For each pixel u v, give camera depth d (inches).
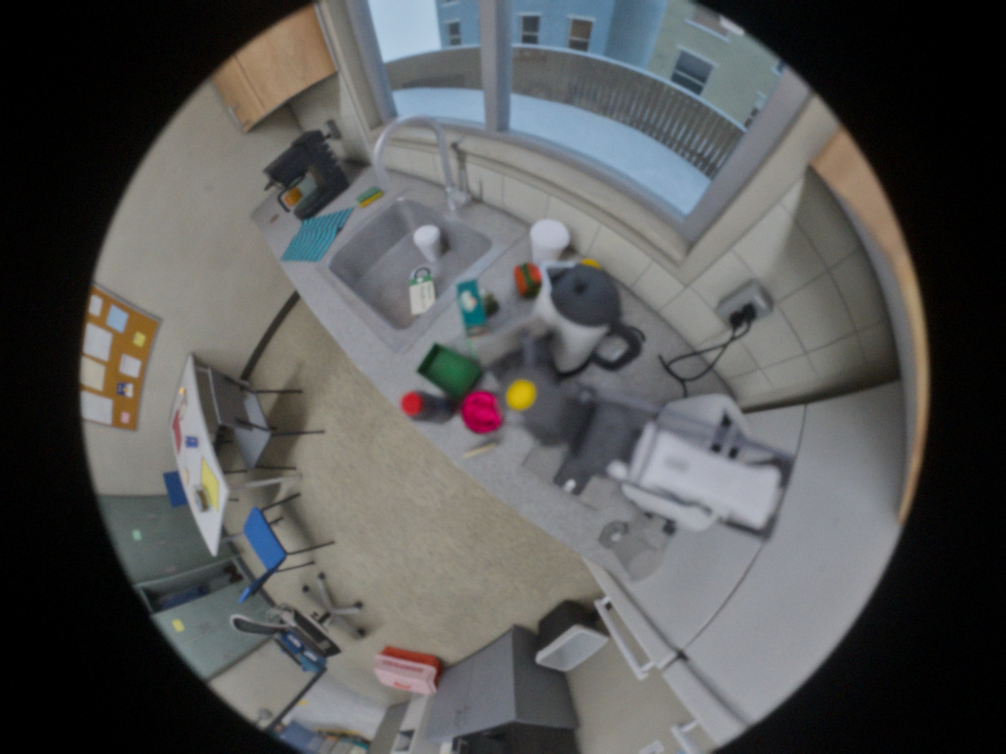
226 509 45.93
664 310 21.22
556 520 18.51
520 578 47.65
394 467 53.13
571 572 47.83
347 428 54.77
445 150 16.88
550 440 9.33
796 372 11.14
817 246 4.20
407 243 31.89
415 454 53.87
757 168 5.11
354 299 22.50
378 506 50.99
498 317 22.05
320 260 23.85
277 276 49.74
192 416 25.56
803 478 7.51
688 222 13.68
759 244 8.41
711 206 10.83
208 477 22.83
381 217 26.19
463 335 21.69
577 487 18.09
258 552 29.82
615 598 17.19
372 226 26.12
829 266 4.00
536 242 19.04
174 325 20.58
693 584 11.23
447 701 22.10
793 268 6.98
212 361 39.15
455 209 24.95
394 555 48.31
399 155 23.77
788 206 4.56
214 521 20.91
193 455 23.59
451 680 30.67
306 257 24.27
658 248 16.22
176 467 27.46
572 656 31.67
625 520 18.36
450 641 42.21
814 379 9.33
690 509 11.57
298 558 45.58
